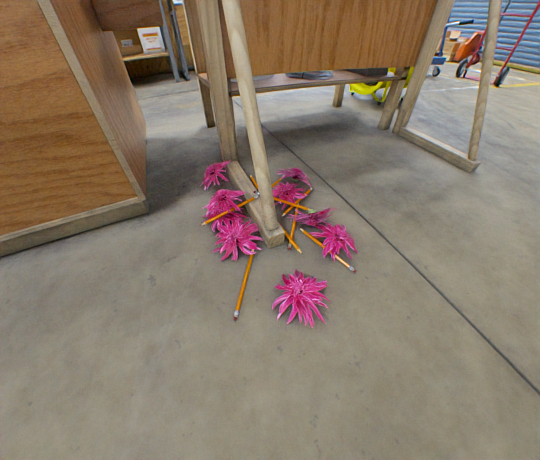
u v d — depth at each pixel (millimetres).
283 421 304
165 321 413
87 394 321
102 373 344
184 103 1449
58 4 306
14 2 263
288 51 631
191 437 289
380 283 468
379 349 373
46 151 402
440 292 450
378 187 722
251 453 277
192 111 1314
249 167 815
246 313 426
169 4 1793
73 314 417
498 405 301
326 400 321
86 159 446
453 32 3720
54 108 365
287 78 804
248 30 553
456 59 3417
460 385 325
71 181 460
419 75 847
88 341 381
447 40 3523
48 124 376
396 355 364
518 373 333
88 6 487
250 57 601
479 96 690
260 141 437
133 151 582
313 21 599
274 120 1169
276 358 367
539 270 476
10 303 429
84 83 362
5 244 508
